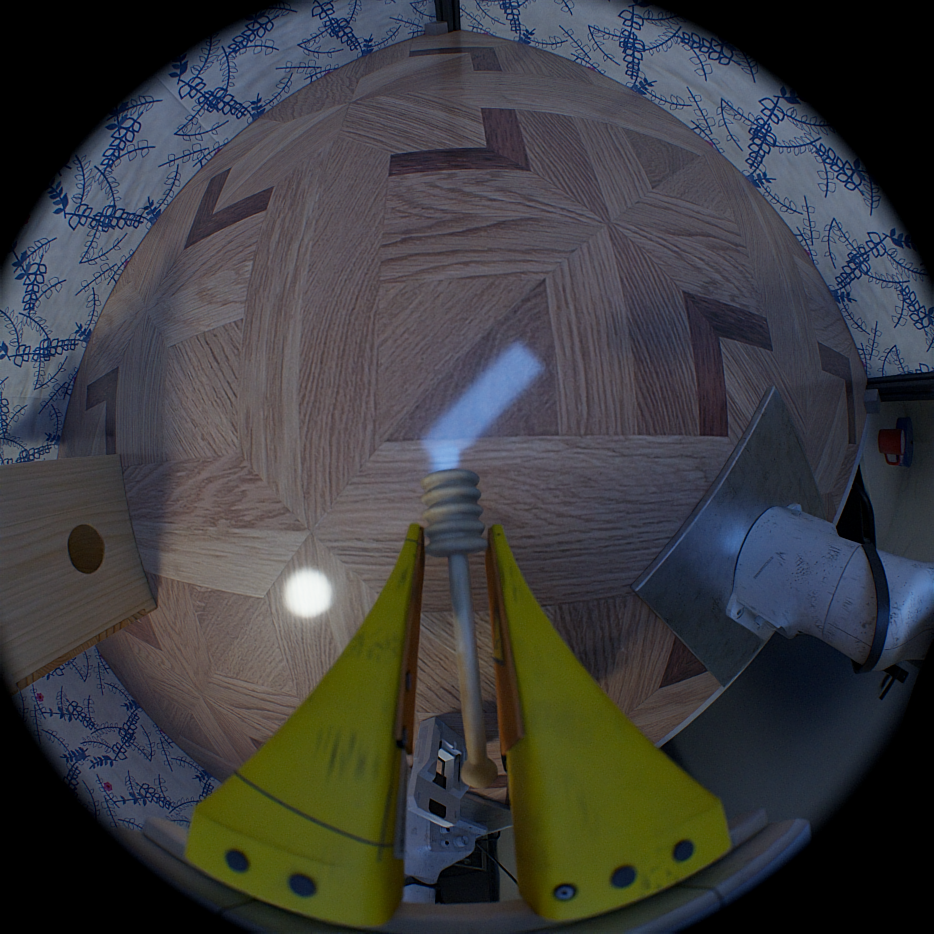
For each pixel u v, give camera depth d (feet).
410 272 0.858
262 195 0.813
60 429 0.913
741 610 0.880
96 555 0.917
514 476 0.915
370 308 0.872
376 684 0.167
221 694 1.057
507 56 0.661
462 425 0.903
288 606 0.976
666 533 0.924
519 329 0.872
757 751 1.493
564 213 0.820
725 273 0.815
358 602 0.965
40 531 0.403
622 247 0.828
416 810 0.600
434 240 0.844
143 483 0.949
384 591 0.244
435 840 0.862
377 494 0.928
